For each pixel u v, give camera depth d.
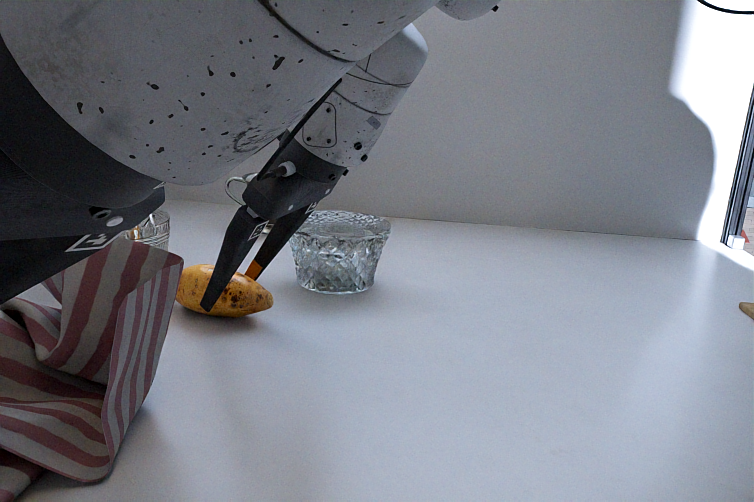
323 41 0.144
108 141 0.152
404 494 0.417
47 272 0.267
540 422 0.509
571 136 1.058
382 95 0.498
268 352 0.598
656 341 0.673
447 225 1.085
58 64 0.142
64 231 0.215
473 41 1.032
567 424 0.509
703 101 1.026
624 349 0.650
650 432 0.505
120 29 0.136
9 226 0.193
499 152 1.075
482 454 0.463
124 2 0.134
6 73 0.158
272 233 0.649
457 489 0.424
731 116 1.029
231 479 0.421
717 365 0.627
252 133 0.162
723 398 0.564
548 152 1.068
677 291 0.829
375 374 0.569
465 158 1.082
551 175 1.078
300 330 0.648
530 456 0.465
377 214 1.121
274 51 0.142
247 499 0.404
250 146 0.169
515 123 1.060
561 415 0.521
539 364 0.606
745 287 0.861
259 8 0.134
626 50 1.016
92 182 0.171
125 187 0.177
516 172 1.081
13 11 0.143
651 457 0.472
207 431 0.471
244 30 0.137
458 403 0.530
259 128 0.161
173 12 0.134
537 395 0.550
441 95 1.058
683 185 1.063
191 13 0.134
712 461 0.472
